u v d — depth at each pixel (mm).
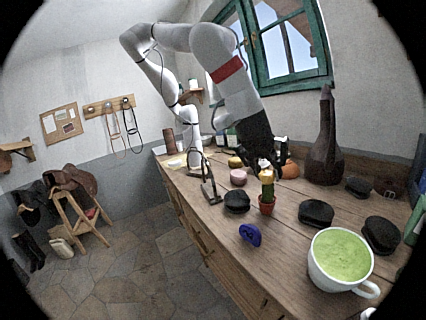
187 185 576
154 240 1265
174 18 1157
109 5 668
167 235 1323
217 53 195
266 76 762
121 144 1524
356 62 271
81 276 756
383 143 271
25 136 834
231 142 946
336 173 334
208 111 1309
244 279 249
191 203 445
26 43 457
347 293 96
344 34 259
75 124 1172
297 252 204
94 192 1263
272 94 645
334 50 320
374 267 102
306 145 582
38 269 638
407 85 147
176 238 1272
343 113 385
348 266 100
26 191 679
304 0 349
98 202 1463
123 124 1491
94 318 443
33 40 493
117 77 1326
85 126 1253
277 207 344
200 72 1206
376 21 143
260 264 205
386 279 73
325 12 268
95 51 1096
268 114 734
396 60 150
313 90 467
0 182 642
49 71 854
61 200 1032
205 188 489
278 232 265
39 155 975
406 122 182
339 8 218
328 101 316
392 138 238
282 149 242
